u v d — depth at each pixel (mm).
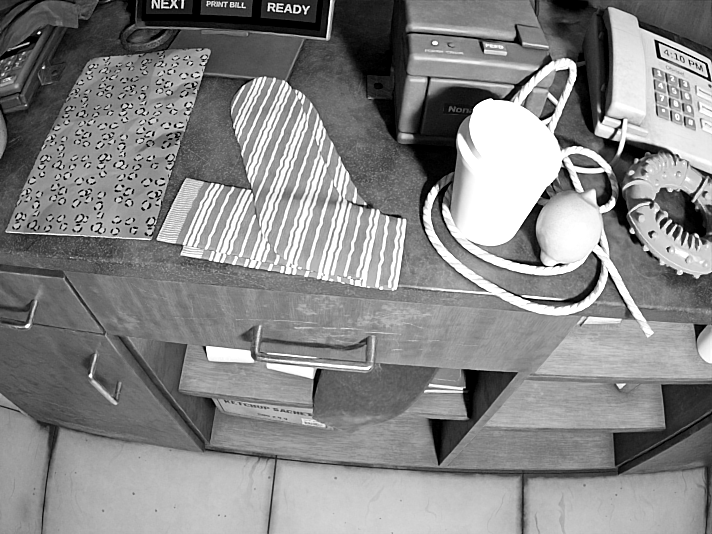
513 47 488
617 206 554
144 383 812
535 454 1231
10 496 1166
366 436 1241
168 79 613
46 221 508
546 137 447
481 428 938
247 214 518
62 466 1236
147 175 541
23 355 776
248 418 1248
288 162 552
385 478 1288
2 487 1174
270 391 963
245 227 511
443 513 1249
